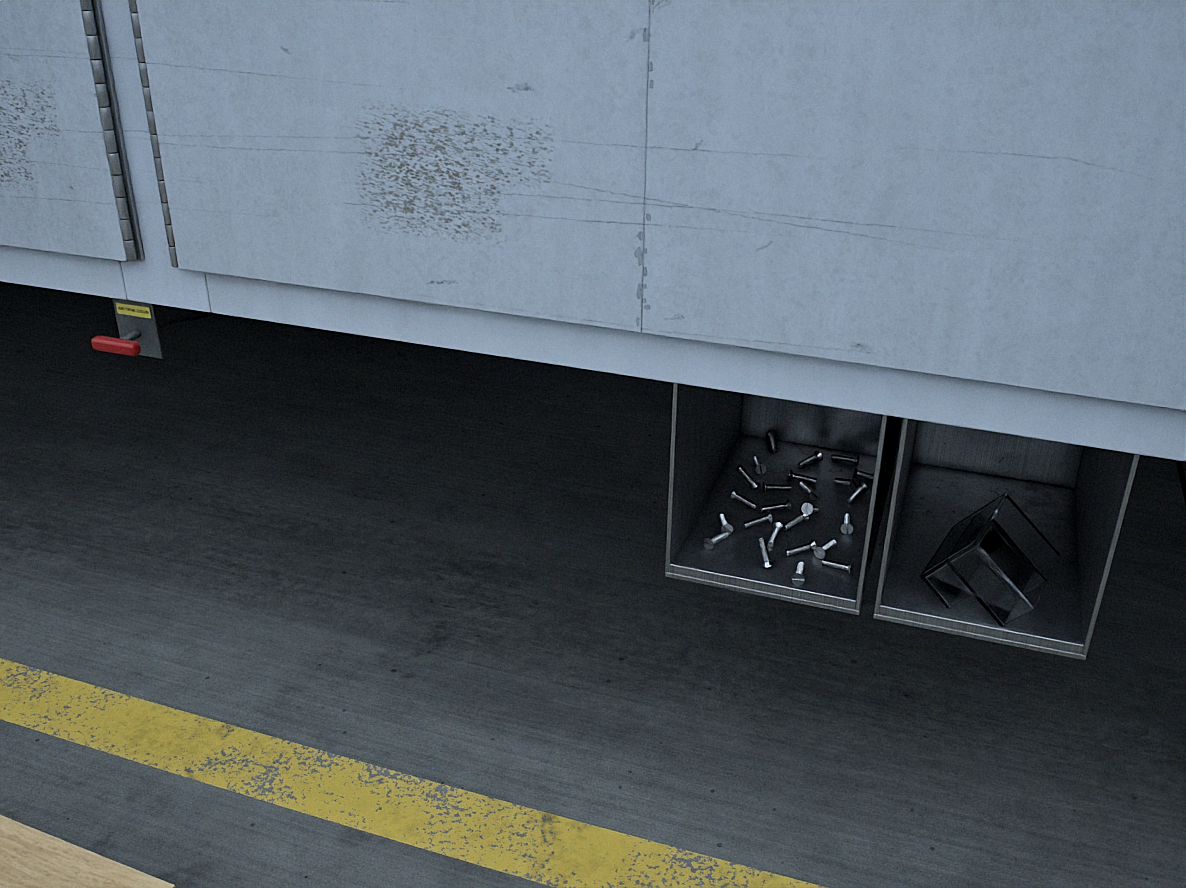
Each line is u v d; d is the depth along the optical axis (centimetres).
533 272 114.0
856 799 138.2
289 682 156.6
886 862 129.6
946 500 141.3
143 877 101.7
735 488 143.6
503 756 144.5
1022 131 93.0
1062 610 121.3
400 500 199.3
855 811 136.5
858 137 97.7
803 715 151.5
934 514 138.4
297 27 110.6
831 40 94.9
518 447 216.5
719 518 136.6
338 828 133.7
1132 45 87.5
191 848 130.6
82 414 227.6
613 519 194.3
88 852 104.0
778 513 138.4
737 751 145.5
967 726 149.6
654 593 175.6
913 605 122.1
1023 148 93.6
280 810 136.0
